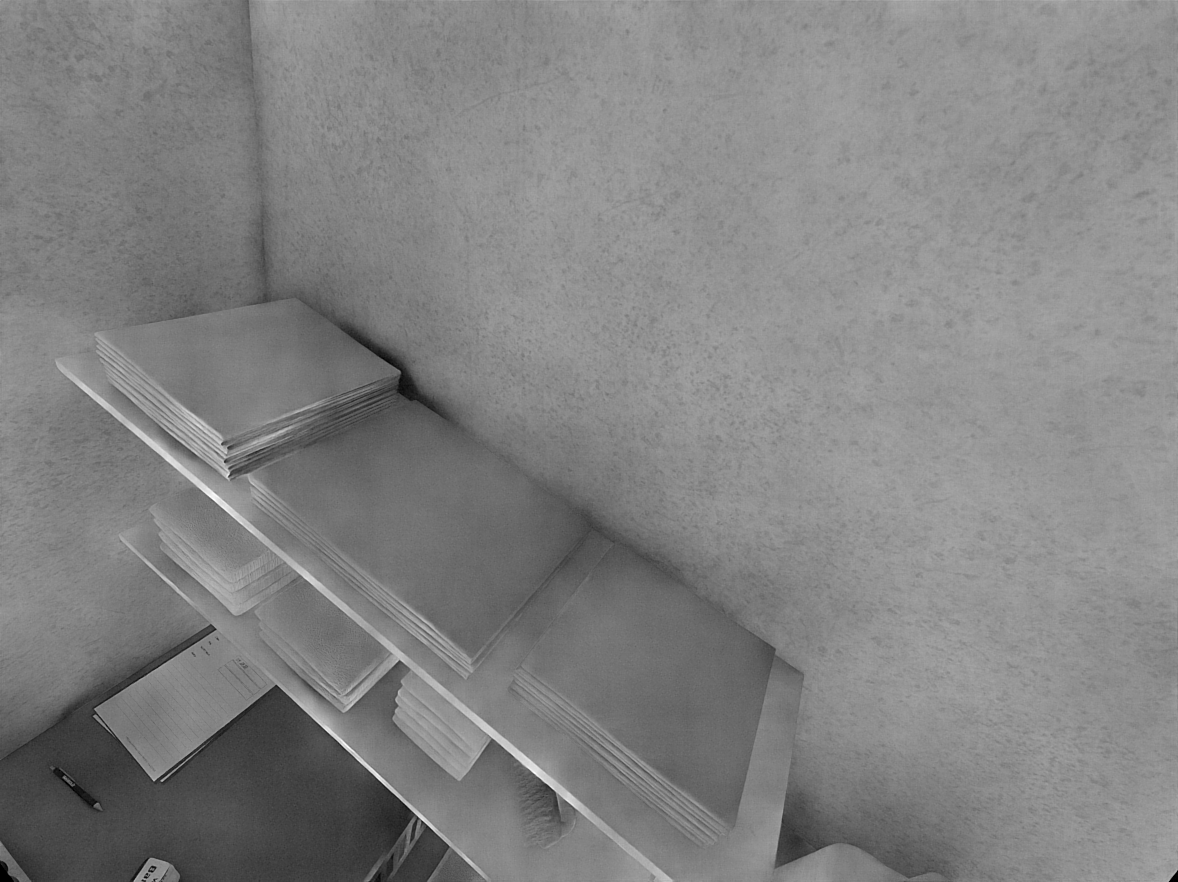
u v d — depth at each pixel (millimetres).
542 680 496
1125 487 437
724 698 547
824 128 434
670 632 591
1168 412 404
